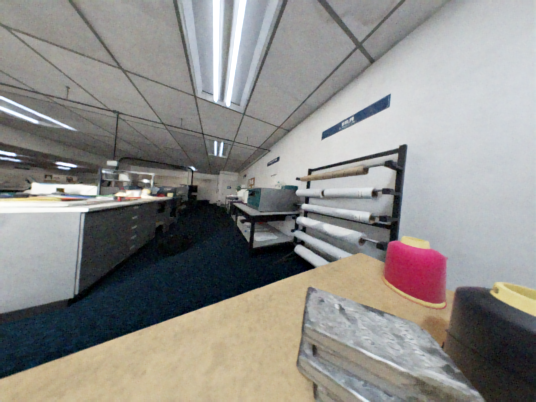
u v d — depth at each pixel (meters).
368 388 0.071
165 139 2.641
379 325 0.081
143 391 0.077
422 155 0.699
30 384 0.078
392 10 0.698
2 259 0.604
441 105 0.653
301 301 0.149
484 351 0.077
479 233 0.532
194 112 1.689
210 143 2.913
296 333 0.114
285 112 1.599
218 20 0.823
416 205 0.704
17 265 0.624
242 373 0.087
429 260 0.152
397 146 0.800
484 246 0.520
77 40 0.917
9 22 0.833
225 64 1.059
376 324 0.081
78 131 2.453
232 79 1.196
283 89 1.254
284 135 2.208
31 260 0.642
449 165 0.615
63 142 3.139
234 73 1.182
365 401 0.067
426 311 0.144
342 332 0.076
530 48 0.472
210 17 0.811
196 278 1.013
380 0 0.667
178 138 2.560
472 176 0.557
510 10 0.511
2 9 0.772
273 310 0.136
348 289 0.173
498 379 0.071
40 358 0.505
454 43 0.632
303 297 0.155
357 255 0.278
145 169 6.137
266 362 0.093
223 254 1.428
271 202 1.379
